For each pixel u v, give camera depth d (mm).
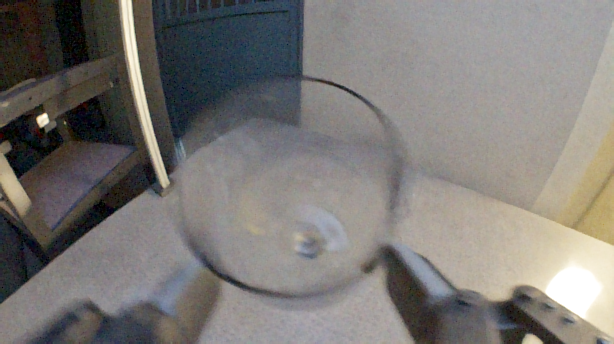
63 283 300
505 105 481
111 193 1590
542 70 372
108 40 1436
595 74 276
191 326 58
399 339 286
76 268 336
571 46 292
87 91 561
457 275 368
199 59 1014
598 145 331
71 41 2891
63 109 481
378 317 320
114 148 841
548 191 485
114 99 1855
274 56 813
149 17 1033
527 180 521
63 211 519
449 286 59
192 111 1238
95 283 322
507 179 563
